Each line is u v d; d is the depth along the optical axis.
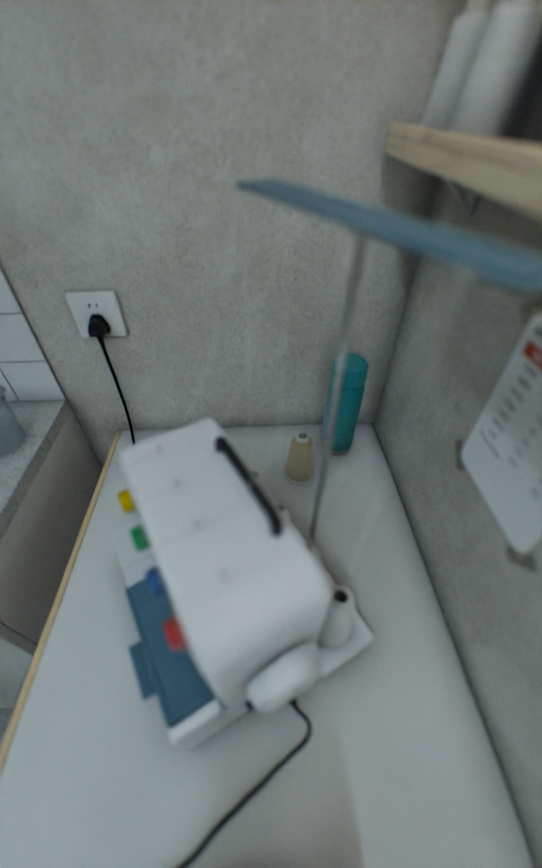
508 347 0.381
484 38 0.293
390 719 0.442
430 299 0.547
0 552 0.546
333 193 0.514
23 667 0.671
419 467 0.605
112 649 0.500
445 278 0.502
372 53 0.414
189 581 0.293
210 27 0.395
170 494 0.356
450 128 0.339
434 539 0.558
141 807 0.386
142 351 0.688
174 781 0.402
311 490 0.701
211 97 0.437
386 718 0.442
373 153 0.482
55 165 0.478
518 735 0.380
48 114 0.441
